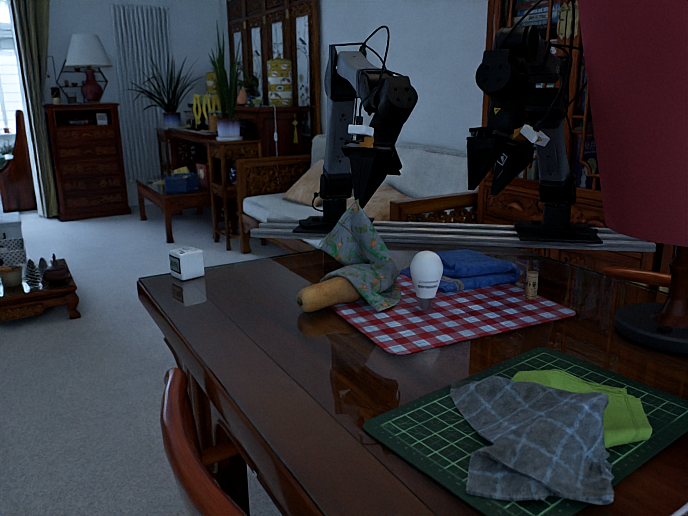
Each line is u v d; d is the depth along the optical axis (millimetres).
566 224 1473
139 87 5836
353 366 856
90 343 2943
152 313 1149
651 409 716
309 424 708
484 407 695
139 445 2091
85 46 5418
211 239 4960
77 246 4791
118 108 6152
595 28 805
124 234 5171
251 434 701
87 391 2472
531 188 2449
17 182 6155
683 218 787
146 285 1222
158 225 5500
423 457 629
